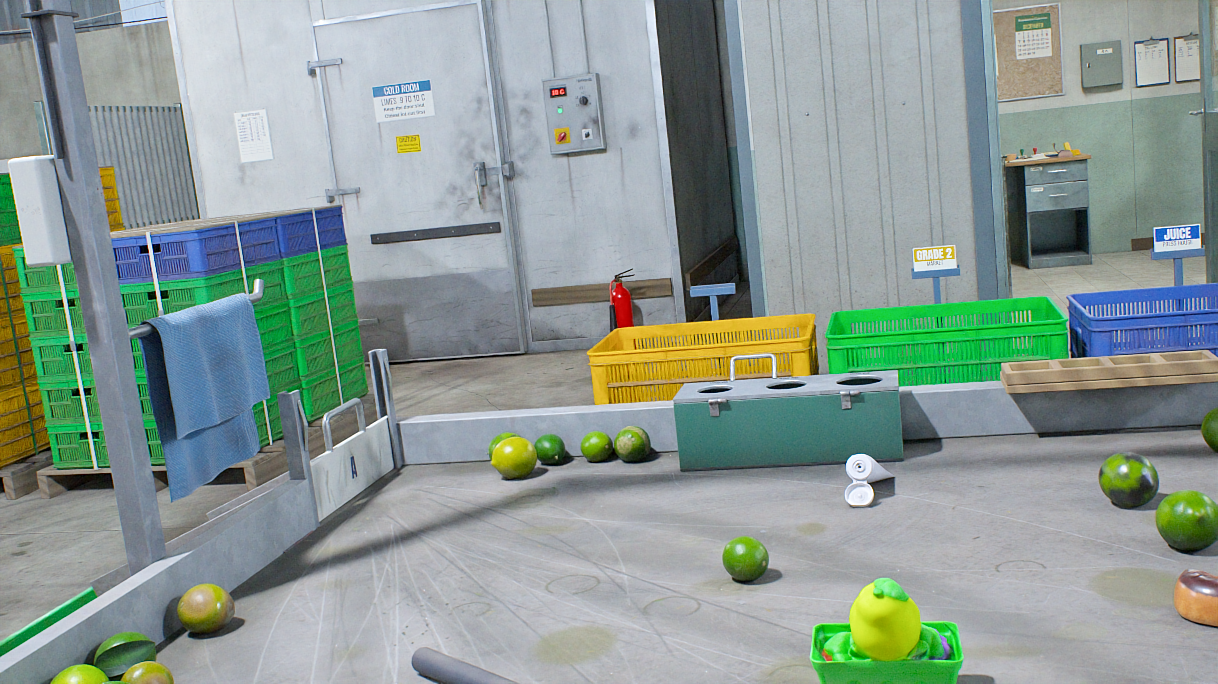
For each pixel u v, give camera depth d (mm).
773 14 4830
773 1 4821
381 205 7159
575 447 1809
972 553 1245
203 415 1399
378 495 1720
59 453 4924
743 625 1128
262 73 7267
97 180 1241
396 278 7222
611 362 3308
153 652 1143
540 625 1182
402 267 7201
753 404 1628
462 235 7065
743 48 4885
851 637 940
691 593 1221
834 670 916
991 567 1202
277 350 5027
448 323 7201
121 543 4167
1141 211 8699
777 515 1436
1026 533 1285
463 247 7096
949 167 4798
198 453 1436
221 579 1363
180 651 1216
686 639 1111
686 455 1662
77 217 1228
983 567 1204
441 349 7241
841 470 1592
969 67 4706
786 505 1470
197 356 1396
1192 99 8494
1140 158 8637
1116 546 1220
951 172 4800
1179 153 8576
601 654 1098
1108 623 1046
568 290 7071
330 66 7070
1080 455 1541
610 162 6910
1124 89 8577
